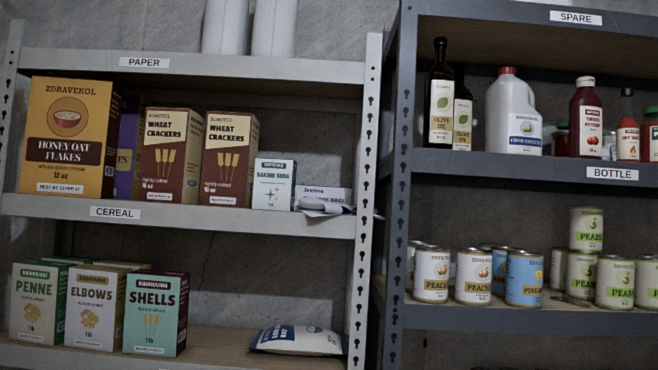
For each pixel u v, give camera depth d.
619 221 1.171
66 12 1.206
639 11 1.215
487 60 1.160
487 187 1.165
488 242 1.165
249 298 1.152
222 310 1.150
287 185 0.913
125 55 0.902
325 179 1.175
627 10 1.215
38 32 1.201
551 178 0.817
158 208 0.880
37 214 0.877
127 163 1.037
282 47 0.977
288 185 0.913
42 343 0.881
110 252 1.159
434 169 0.818
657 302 0.816
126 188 1.033
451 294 0.913
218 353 0.930
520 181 1.166
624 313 0.800
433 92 0.884
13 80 0.895
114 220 0.878
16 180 1.171
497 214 1.171
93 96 0.926
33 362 0.856
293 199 0.945
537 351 1.145
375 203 1.129
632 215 1.172
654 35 0.839
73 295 0.896
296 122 1.186
